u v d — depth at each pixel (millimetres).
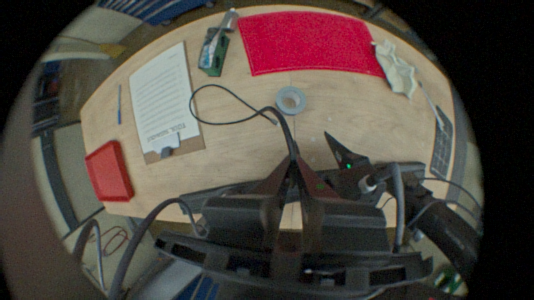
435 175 160
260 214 53
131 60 231
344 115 225
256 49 196
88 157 441
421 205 102
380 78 140
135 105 308
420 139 155
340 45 135
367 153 244
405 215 142
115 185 495
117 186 494
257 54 202
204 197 380
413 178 131
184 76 253
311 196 67
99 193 543
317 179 77
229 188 337
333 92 208
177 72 248
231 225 67
